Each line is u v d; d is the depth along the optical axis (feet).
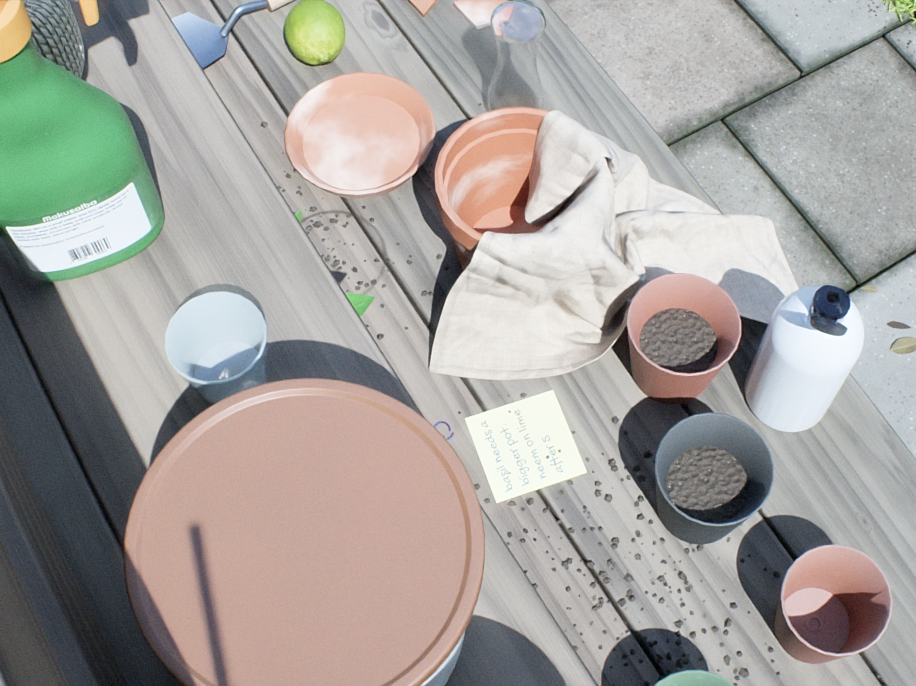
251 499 1.585
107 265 2.113
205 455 1.612
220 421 1.633
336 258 3.655
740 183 7.175
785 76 7.525
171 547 1.558
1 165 1.839
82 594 1.859
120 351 2.063
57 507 1.943
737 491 3.152
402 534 1.561
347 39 4.020
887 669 3.083
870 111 7.402
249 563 1.547
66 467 1.973
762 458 3.102
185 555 1.553
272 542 1.559
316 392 1.647
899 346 6.685
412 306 3.586
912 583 3.183
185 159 2.232
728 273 3.593
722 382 3.455
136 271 2.131
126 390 2.031
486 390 3.460
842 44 7.636
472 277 3.303
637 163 3.607
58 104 1.796
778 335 3.074
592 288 3.407
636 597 3.191
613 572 3.223
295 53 3.887
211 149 2.240
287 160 3.813
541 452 3.371
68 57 2.208
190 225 2.169
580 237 3.228
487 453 3.373
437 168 3.317
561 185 3.384
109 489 1.955
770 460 3.069
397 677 1.478
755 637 3.135
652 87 7.497
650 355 3.327
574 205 3.261
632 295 3.565
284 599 1.526
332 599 1.525
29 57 1.717
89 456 1.981
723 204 7.113
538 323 3.512
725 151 7.276
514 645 1.835
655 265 3.575
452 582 1.532
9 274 2.135
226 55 4.004
